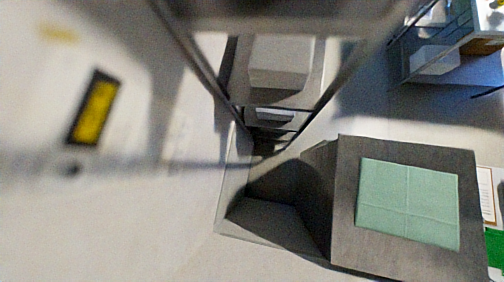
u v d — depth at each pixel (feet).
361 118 5.820
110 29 0.687
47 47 0.515
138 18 0.804
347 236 2.012
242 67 2.133
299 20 0.783
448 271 1.814
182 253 1.625
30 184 0.518
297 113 3.113
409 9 0.655
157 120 1.023
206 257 1.854
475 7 3.327
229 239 2.355
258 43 1.743
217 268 1.699
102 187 0.744
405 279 1.845
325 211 2.389
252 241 2.382
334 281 1.789
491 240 2.071
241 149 3.798
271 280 1.648
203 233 2.128
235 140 3.105
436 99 5.649
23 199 0.507
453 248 1.835
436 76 5.127
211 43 1.591
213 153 2.068
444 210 1.922
